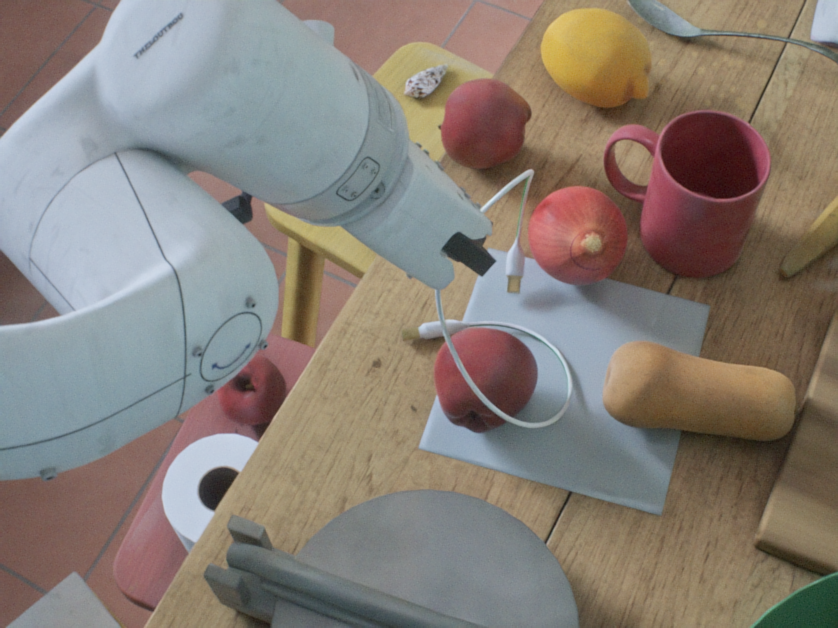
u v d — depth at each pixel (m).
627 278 0.879
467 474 0.802
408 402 0.827
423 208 0.563
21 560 1.521
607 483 0.801
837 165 0.937
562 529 0.785
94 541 1.538
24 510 1.555
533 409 0.826
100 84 0.441
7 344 0.368
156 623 0.746
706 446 0.816
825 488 0.786
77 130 0.442
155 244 0.417
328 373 0.836
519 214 0.849
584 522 0.788
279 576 0.694
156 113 0.427
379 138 0.523
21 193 0.439
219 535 0.777
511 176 0.921
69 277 0.427
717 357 0.850
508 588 0.723
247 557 0.699
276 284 0.452
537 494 0.797
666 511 0.793
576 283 0.842
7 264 1.741
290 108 0.456
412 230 0.567
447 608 0.716
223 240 0.426
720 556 0.778
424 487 0.797
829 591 0.666
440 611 0.715
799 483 0.787
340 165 0.506
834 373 0.828
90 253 0.422
